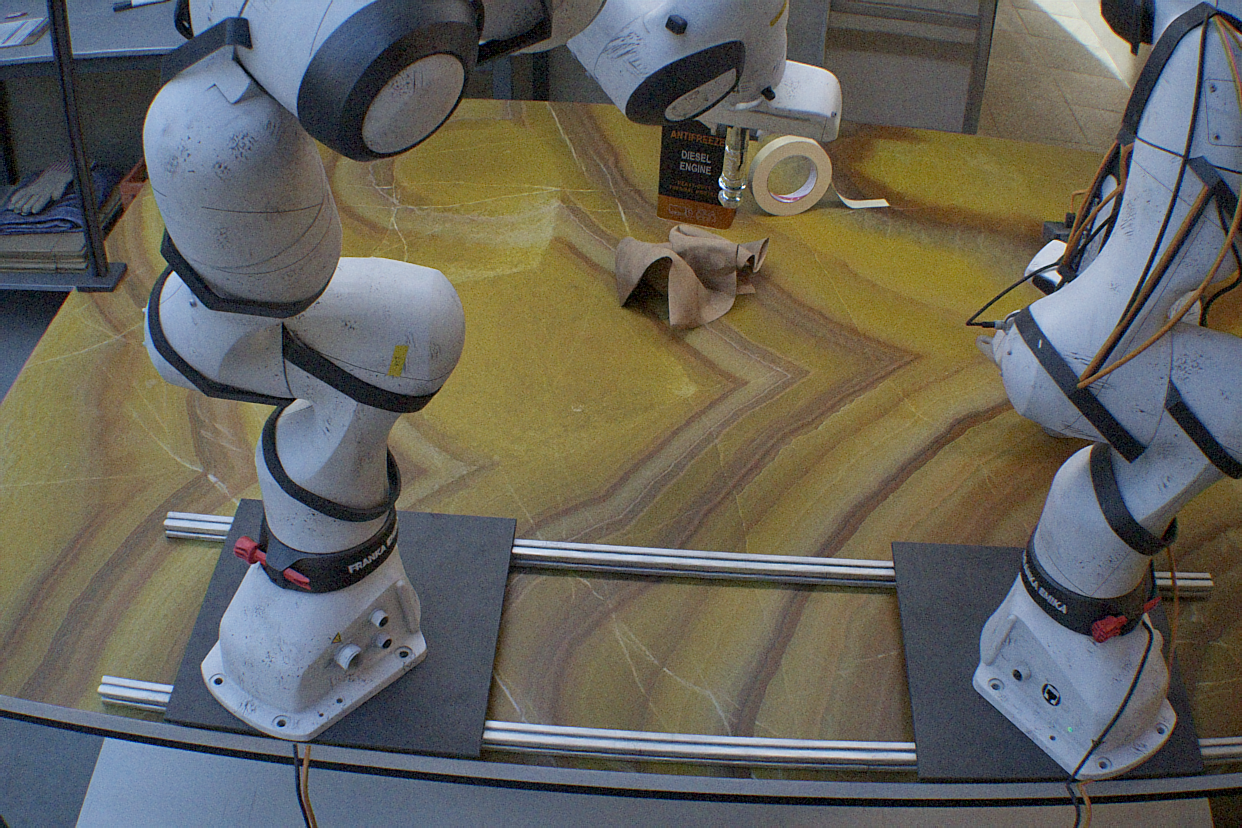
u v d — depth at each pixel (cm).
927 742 107.4
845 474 138.3
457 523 127.3
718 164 170.2
